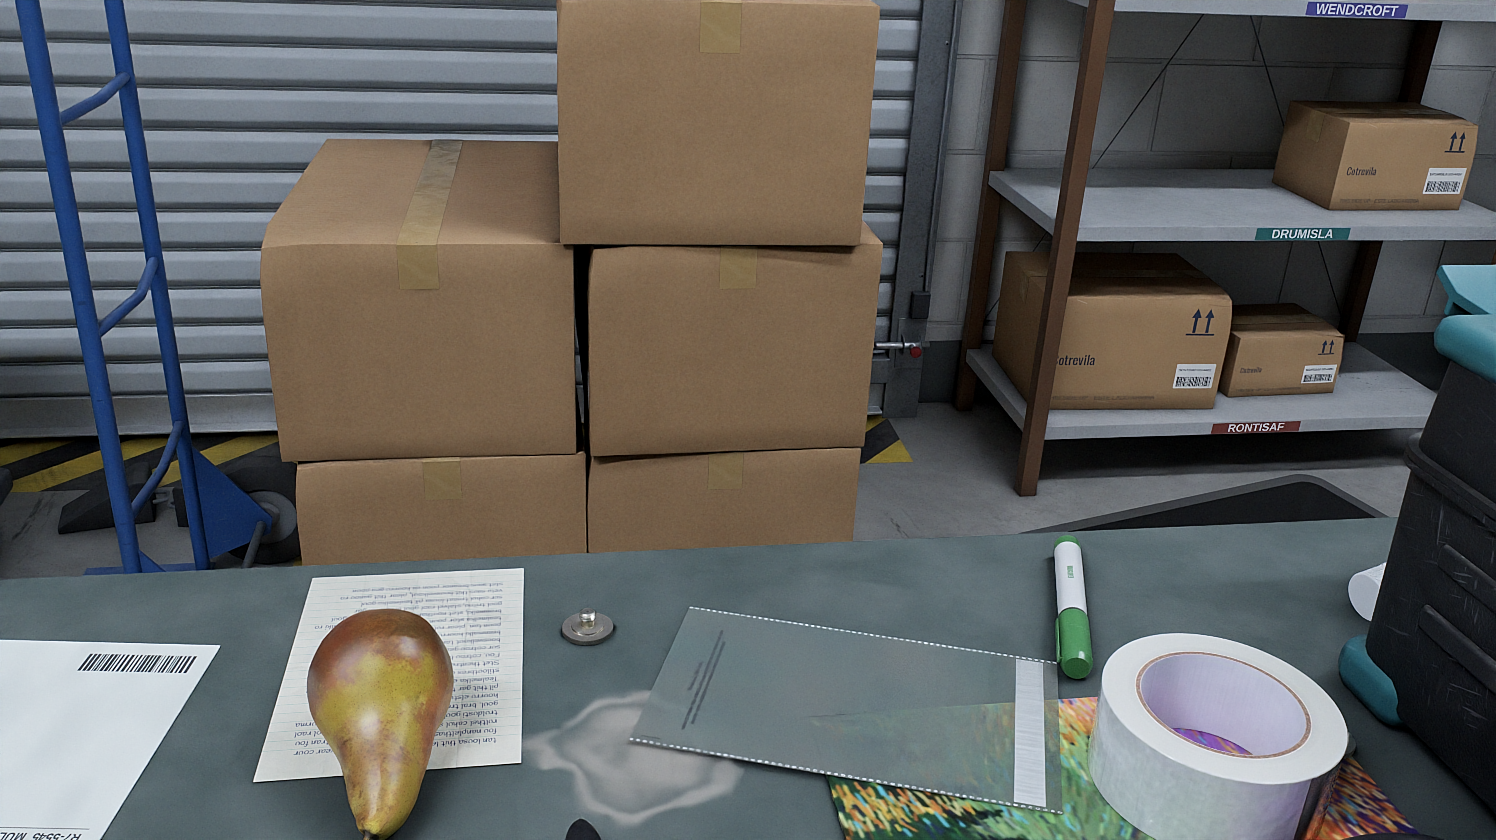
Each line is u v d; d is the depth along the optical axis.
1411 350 3.133
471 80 2.428
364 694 0.577
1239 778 0.550
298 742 0.617
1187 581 0.794
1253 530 0.859
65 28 2.274
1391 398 2.720
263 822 0.568
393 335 1.572
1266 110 2.793
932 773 0.613
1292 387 2.703
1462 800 0.620
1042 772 0.618
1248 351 2.640
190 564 2.175
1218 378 2.589
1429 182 2.529
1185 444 2.828
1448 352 0.606
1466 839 0.595
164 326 1.950
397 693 0.581
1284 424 2.592
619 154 1.510
